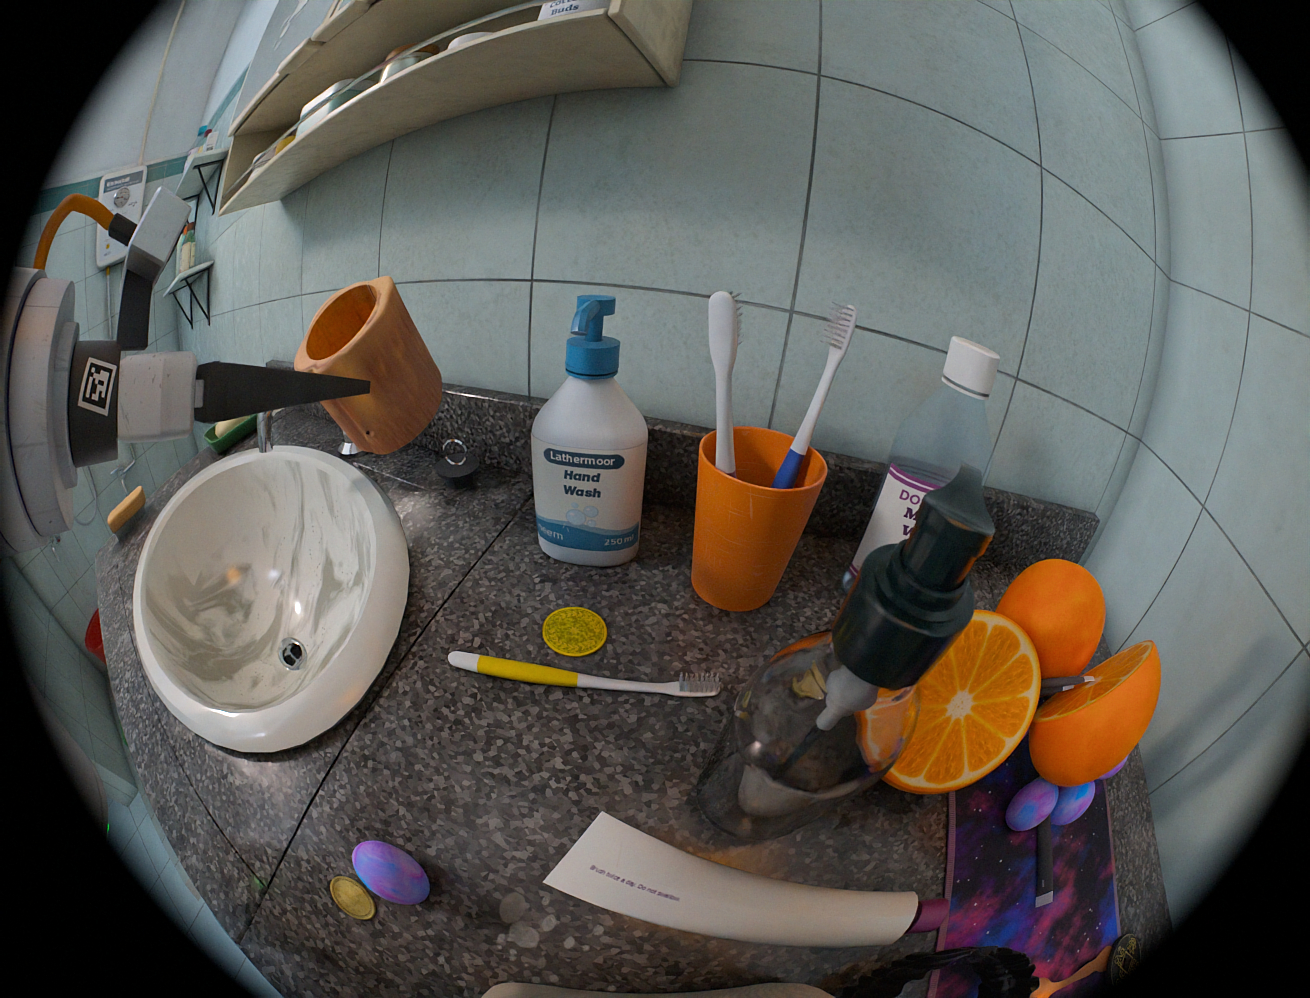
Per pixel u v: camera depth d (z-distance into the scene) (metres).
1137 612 0.190
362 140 0.229
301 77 0.121
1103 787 0.073
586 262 0.306
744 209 0.267
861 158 0.229
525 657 0.219
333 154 0.231
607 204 0.282
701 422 0.347
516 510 0.339
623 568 0.298
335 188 0.295
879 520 0.258
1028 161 0.178
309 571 0.336
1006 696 0.126
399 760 0.134
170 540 0.162
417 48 0.120
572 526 0.276
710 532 0.249
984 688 0.135
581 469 0.256
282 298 0.380
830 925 0.064
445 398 0.366
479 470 0.381
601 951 0.064
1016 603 0.189
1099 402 0.247
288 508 0.337
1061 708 0.115
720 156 0.251
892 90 0.190
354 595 0.317
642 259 0.298
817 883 0.103
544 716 0.187
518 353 0.351
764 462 0.289
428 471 0.367
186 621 0.143
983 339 0.265
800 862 0.117
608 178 0.272
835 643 0.092
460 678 0.195
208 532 0.242
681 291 0.304
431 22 0.154
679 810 0.147
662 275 0.301
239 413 0.090
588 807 0.143
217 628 0.195
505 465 0.385
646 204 0.278
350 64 0.161
